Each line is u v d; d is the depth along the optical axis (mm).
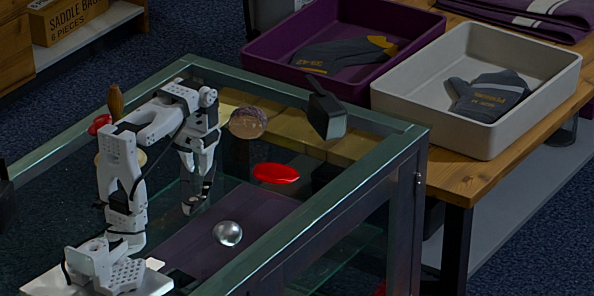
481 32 3033
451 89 2965
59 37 4267
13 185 2184
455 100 2933
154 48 4476
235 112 2410
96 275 2033
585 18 3145
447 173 2739
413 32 3095
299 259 2295
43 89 4244
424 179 2591
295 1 3872
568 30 3153
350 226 2410
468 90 2930
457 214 2777
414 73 2923
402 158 2472
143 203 2040
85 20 4356
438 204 2987
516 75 2973
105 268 2045
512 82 2958
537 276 3720
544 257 3785
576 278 3727
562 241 3846
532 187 3210
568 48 3155
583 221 3925
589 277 3734
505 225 3091
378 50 3053
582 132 3405
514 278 3706
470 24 3032
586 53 3144
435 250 3003
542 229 3881
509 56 3035
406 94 2928
